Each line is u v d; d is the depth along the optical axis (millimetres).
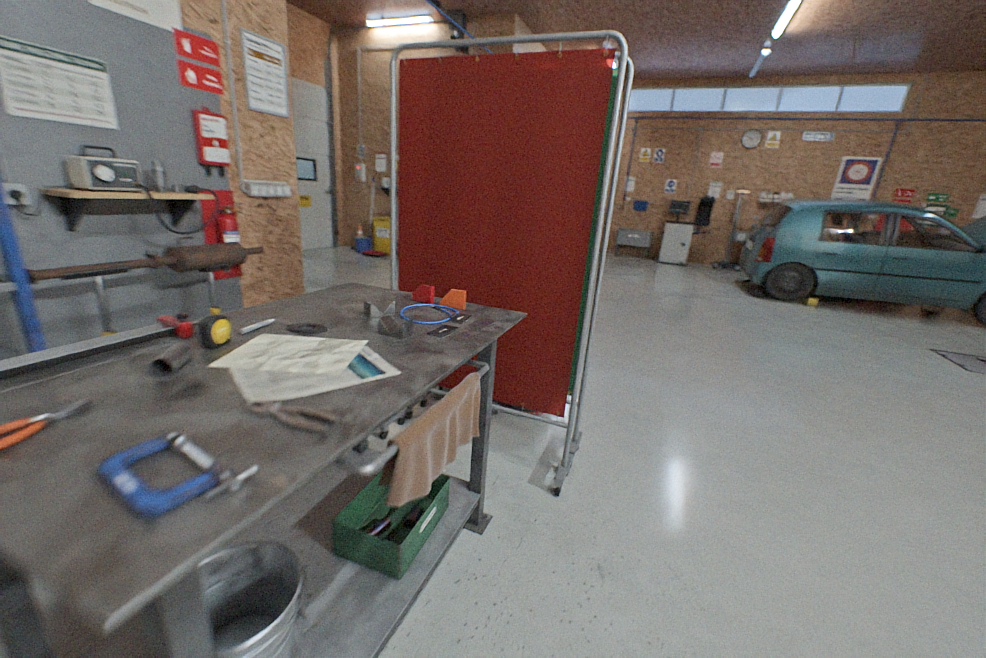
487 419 1532
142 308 2404
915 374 3674
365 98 7538
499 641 1249
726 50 7134
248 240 2935
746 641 1301
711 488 1995
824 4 5329
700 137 9013
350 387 858
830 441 2486
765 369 3537
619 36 1401
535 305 1772
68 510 507
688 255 9706
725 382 3215
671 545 1646
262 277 3092
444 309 1452
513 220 1714
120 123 2159
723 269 9045
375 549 1237
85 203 1946
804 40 6485
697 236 9536
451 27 6386
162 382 823
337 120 7807
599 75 1463
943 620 1417
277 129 2987
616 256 9867
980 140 7451
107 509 513
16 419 675
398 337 1146
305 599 1166
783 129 8445
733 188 9039
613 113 1467
